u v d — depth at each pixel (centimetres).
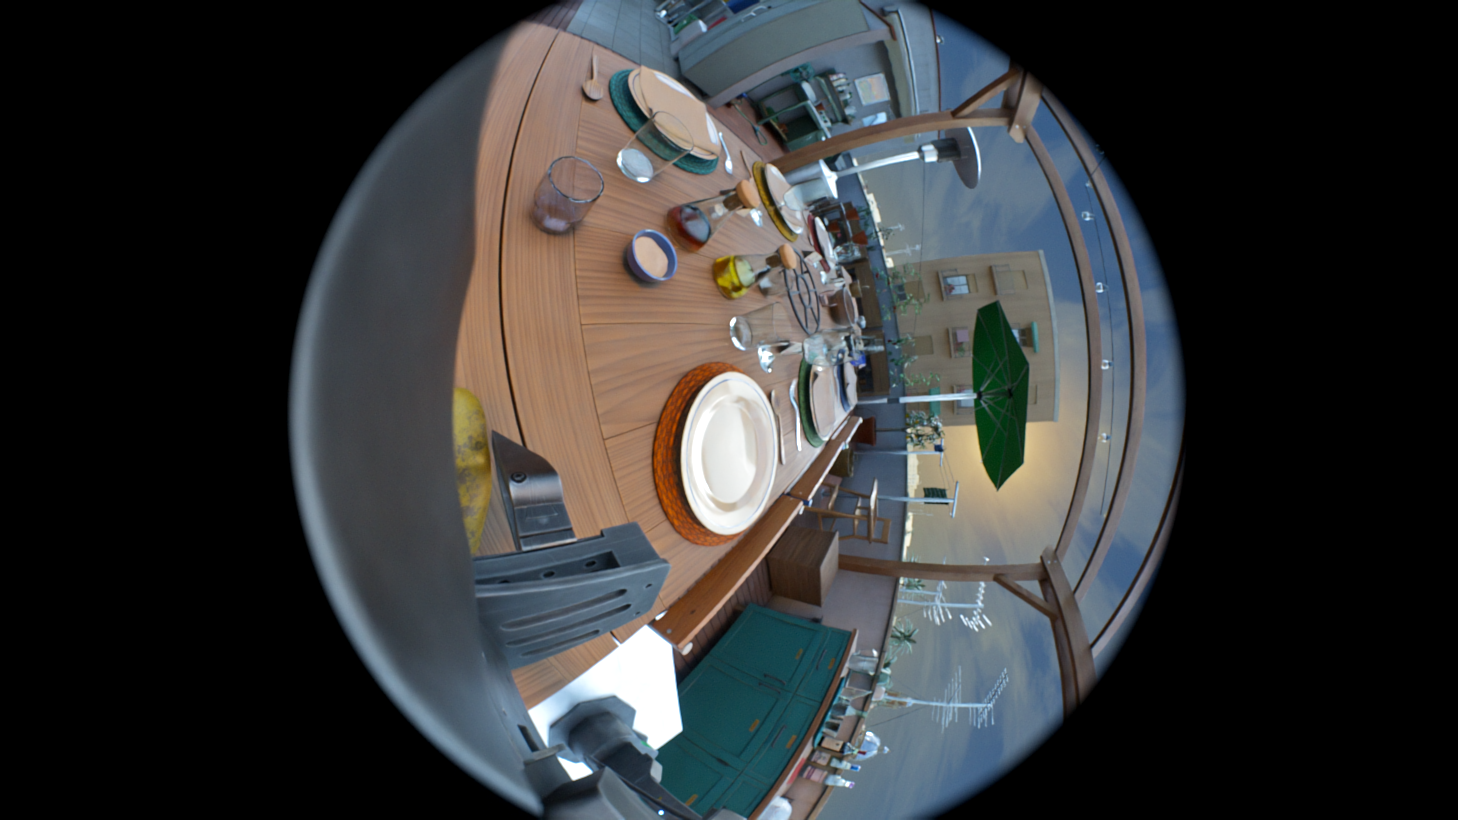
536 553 6.1
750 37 80.9
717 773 49.4
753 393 48.7
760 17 62.2
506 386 19.0
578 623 6.3
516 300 19.3
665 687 41.7
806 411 76.0
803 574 181.5
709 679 105.0
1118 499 49.9
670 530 34.4
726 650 124.9
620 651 35.8
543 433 22.0
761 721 76.5
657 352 34.4
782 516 59.7
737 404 46.4
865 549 247.4
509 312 18.9
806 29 68.0
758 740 65.7
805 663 106.7
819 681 93.8
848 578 214.5
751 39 83.2
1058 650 47.7
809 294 83.0
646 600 8.2
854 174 382.9
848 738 74.9
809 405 78.3
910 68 121.8
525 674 14.5
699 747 64.1
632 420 30.9
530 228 19.2
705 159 42.2
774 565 195.8
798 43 85.4
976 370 262.2
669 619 33.4
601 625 7.1
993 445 219.5
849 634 118.5
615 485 28.3
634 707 34.0
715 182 46.2
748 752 59.7
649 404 33.1
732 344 48.7
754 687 96.9
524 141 15.2
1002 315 157.6
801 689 90.9
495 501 17.4
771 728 71.5
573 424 24.7
